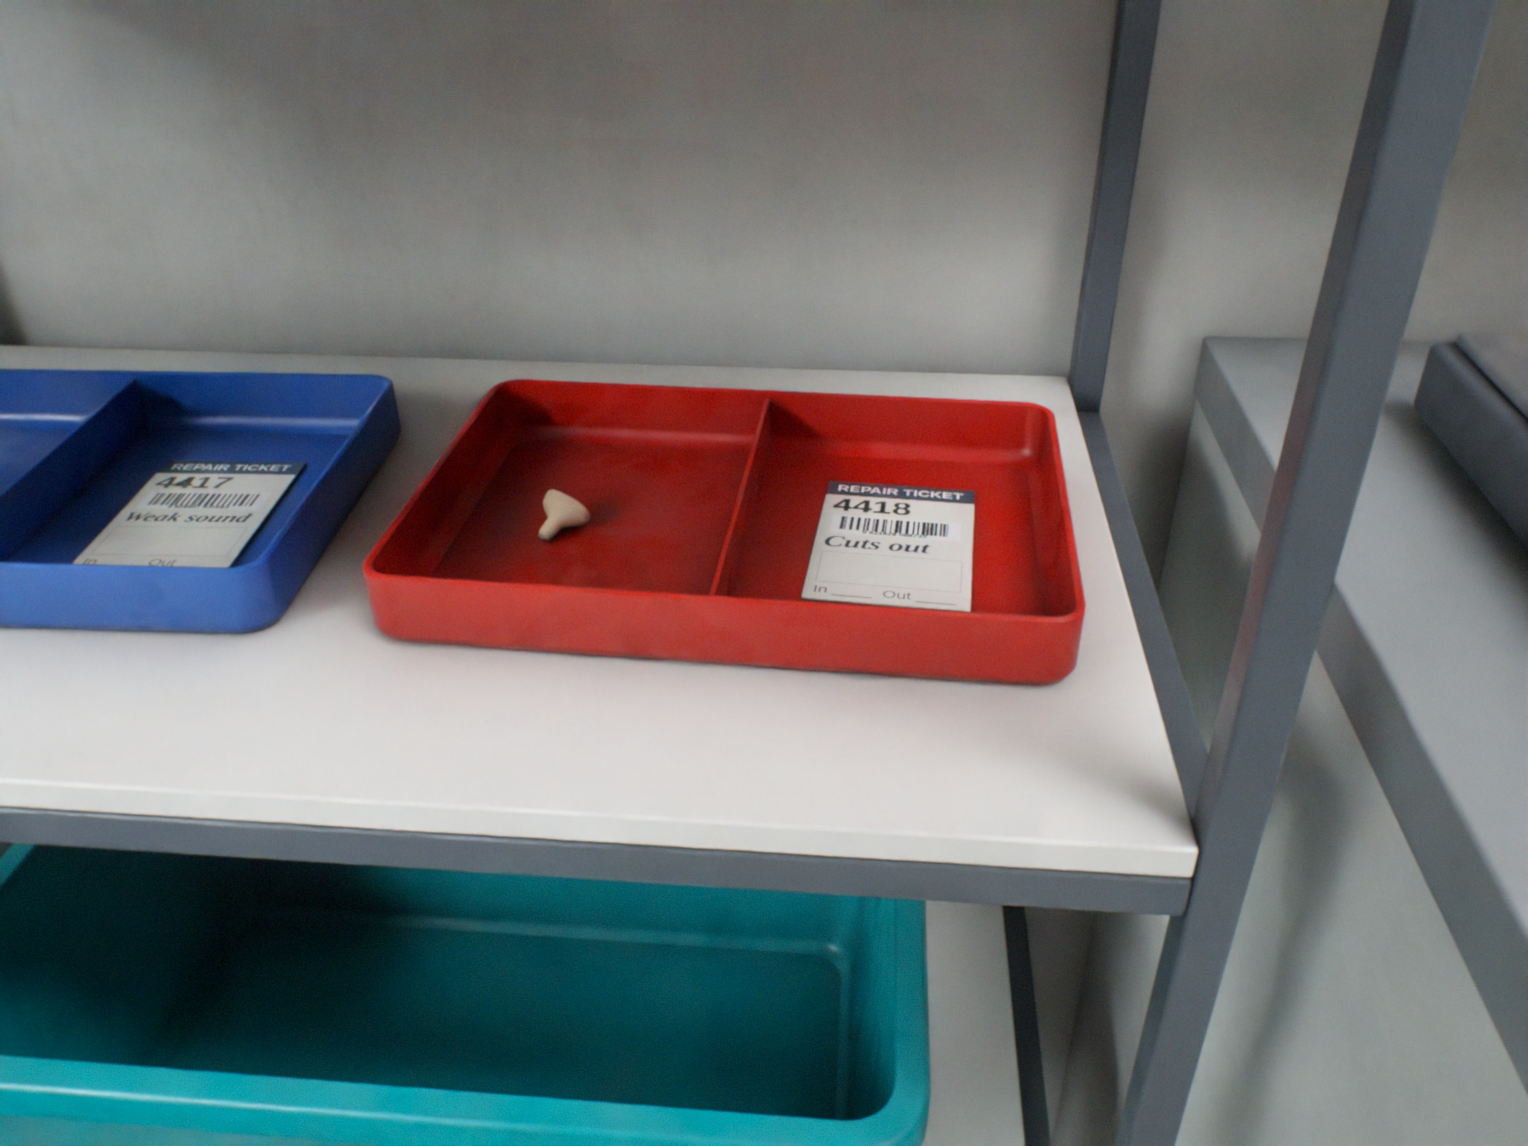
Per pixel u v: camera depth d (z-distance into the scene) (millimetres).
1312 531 307
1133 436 682
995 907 822
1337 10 563
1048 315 650
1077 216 622
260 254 671
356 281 674
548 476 556
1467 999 346
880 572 484
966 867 378
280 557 461
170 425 599
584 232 649
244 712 423
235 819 396
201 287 684
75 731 415
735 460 567
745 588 479
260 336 697
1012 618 414
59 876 654
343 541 516
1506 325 631
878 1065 580
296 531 474
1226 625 588
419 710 423
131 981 707
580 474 557
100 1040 679
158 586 447
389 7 598
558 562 495
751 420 572
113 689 434
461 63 609
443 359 674
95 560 496
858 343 667
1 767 400
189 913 764
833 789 389
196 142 642
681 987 765
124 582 447
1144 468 691
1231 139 596
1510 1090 322
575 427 585
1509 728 380
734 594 475
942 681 434
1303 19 566
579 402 578
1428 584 446
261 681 437
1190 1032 407
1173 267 631
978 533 512
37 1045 632
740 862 385
